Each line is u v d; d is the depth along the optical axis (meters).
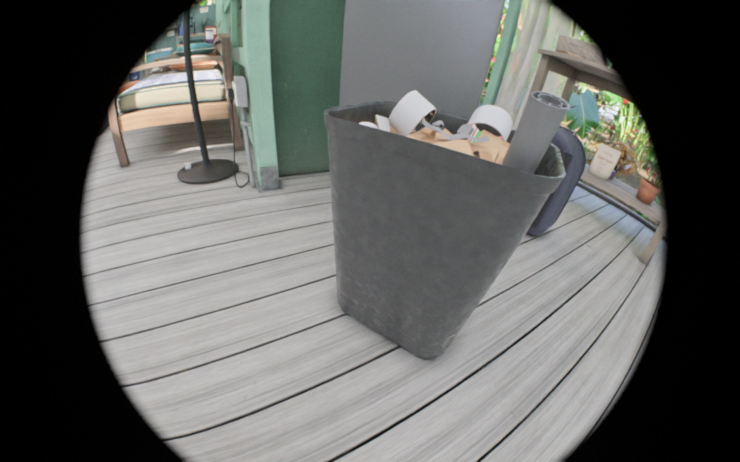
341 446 0.443
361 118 0.527
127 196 1.022
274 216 1.023
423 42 0.603
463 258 0.393
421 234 0.413
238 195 1.124
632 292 0.885
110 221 0.870
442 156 0.327
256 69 0.896
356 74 0.698
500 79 2.222
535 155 0.289
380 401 0.521
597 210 1.496
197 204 1.032
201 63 1.866
